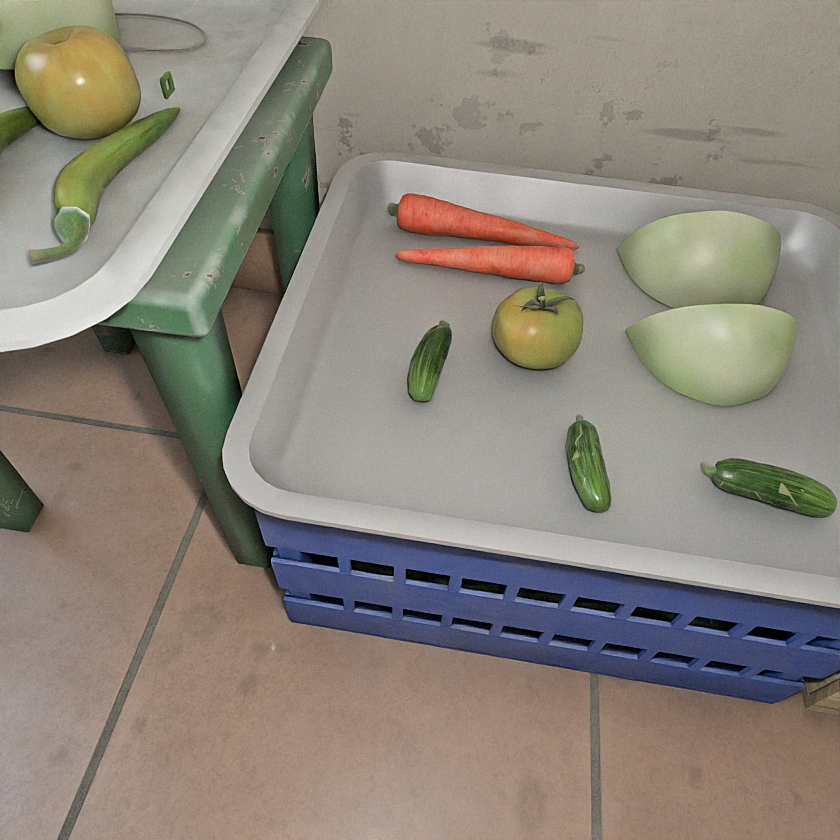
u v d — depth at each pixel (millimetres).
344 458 372
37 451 568
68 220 262
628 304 464
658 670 445
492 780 425
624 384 416
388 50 495
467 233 490
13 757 422
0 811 404
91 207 274
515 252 458
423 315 448
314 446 377
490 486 365
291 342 385
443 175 507
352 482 363
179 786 416
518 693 460
